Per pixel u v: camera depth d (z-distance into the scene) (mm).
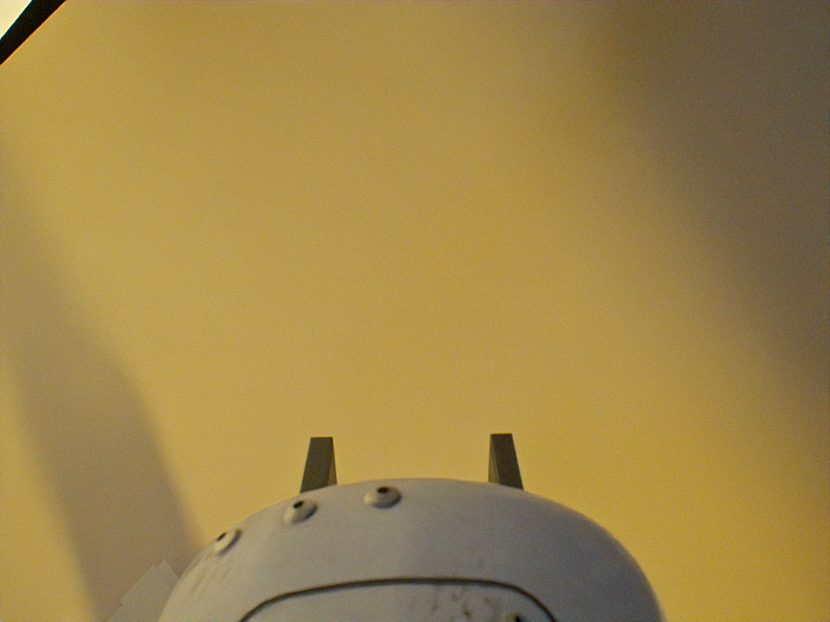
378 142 225
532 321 192
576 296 191
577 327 188
